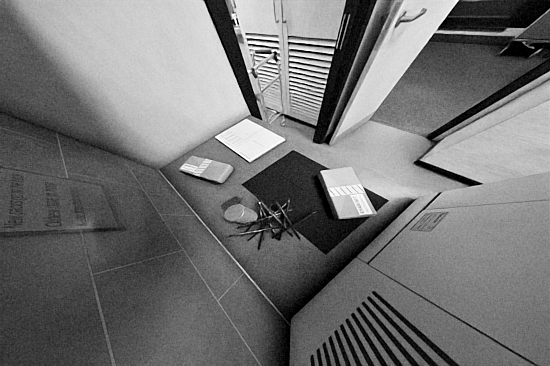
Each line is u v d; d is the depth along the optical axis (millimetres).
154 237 230
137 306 139
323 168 414
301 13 847
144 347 118
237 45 388
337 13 750
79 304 115
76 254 142
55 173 210
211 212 406
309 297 279
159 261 198
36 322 95
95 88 298
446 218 204
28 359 83
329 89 957
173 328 142
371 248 272
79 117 315
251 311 231
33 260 119
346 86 953
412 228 237
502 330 89
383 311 150
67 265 131
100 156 337
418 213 263
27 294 103
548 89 669
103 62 279
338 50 742
